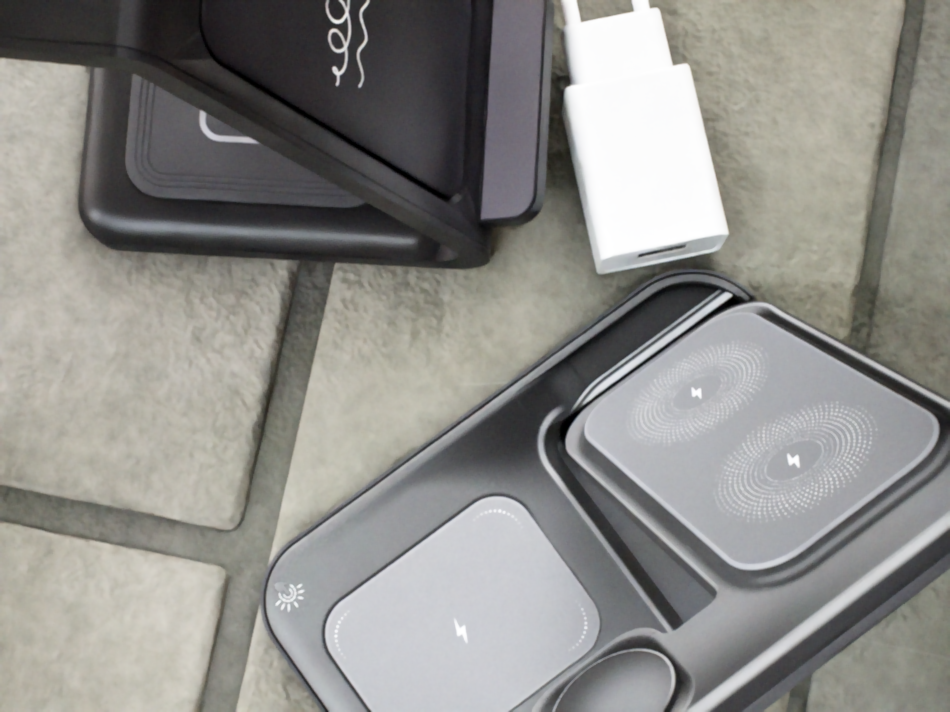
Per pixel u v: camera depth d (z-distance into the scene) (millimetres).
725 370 414
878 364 388
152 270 462
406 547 437
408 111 413
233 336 458
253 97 360
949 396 455
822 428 373
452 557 436
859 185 464
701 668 336
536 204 435
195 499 451
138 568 448
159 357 458
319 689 432
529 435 441
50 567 449
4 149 467
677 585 439
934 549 332
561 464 443
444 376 456
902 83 473
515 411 442
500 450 441
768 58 471
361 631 433
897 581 332
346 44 391
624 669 348
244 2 358
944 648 444
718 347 425
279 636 434
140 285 461
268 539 453
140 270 462
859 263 462
